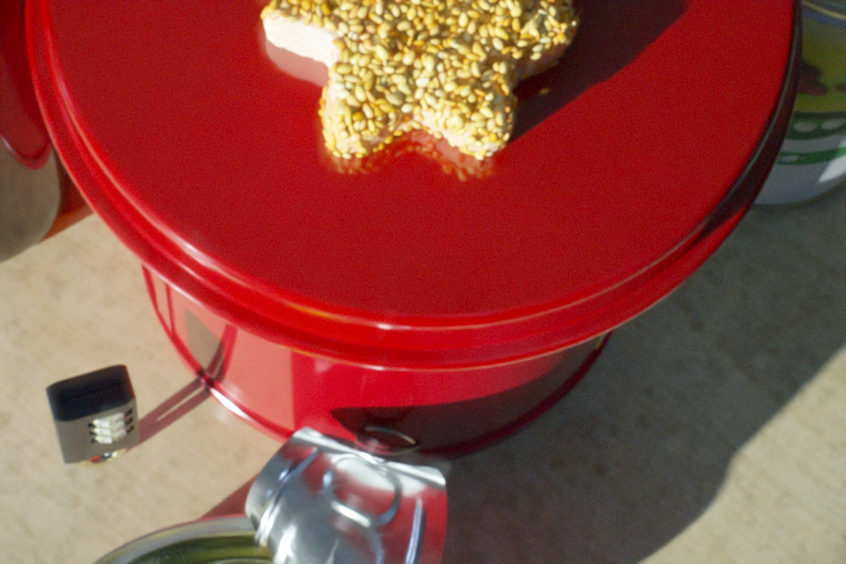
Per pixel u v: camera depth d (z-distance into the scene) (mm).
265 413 506
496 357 393
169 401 520
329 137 389
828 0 455
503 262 385
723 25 408
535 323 389
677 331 536
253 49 398
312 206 387
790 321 540
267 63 397
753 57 406
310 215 386
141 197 386
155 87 395
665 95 401
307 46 394
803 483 523
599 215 390
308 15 386
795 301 542
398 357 392
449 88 382
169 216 385
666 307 539
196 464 514
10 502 507
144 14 400
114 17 400
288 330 393
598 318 398
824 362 536
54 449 513
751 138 399
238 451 516
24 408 517
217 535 496
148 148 390
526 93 398
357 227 386
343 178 389
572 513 516
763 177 412
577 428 524
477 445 515
